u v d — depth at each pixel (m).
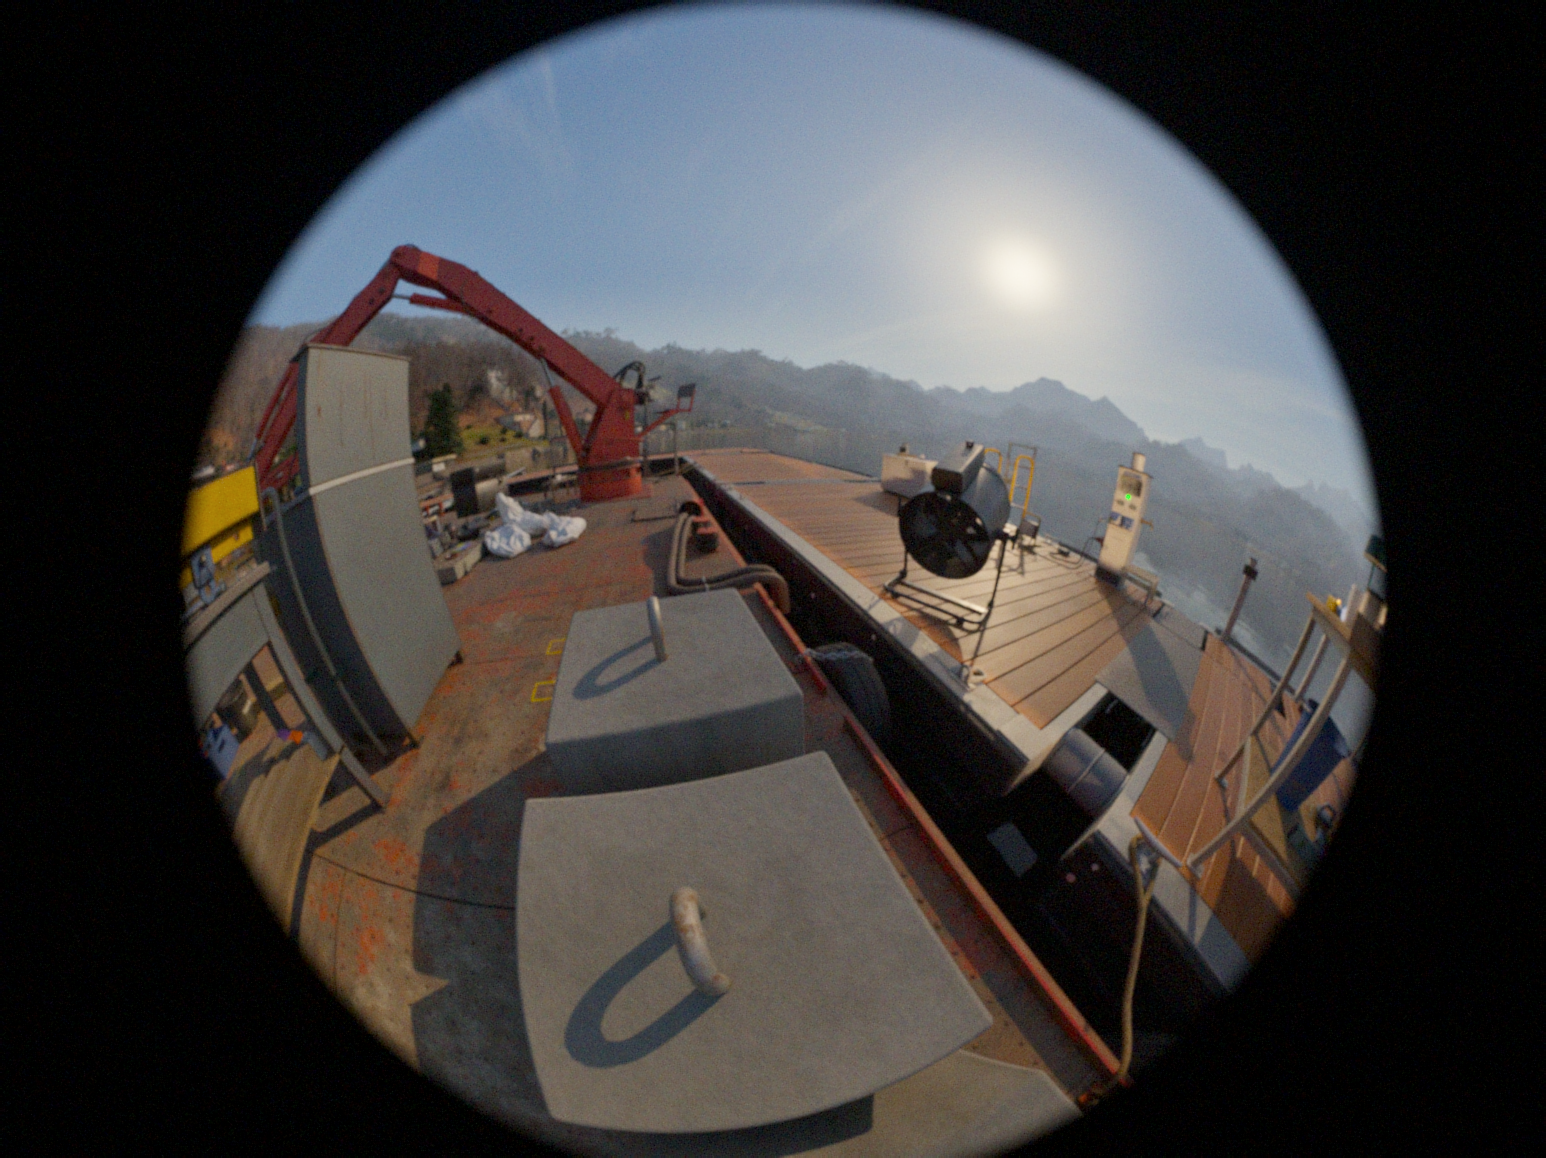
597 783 0.500
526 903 0.213
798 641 1.603
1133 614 1.644
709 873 0.303
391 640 0.646
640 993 0.158
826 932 0.242
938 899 0.508
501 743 0.807
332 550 0.378
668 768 0.544
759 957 0.215
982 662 1.284
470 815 0.556
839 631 2.061
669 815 0.368
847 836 0.351
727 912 0.261
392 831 0.378
